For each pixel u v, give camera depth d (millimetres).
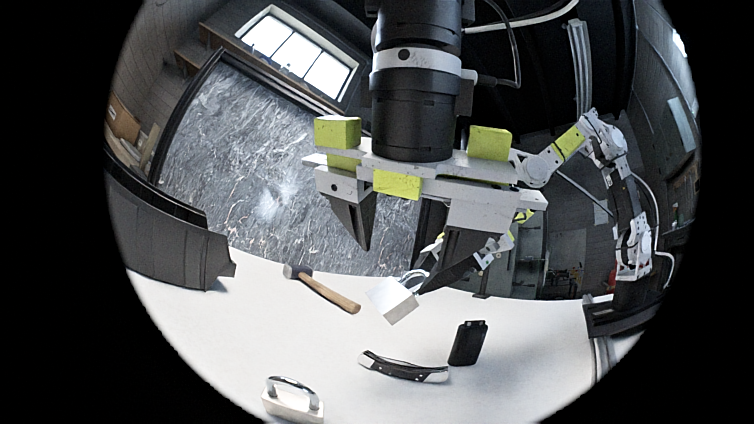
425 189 112
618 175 186
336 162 141
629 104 1074
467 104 103
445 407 52
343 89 1733
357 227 154
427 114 97
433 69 89
